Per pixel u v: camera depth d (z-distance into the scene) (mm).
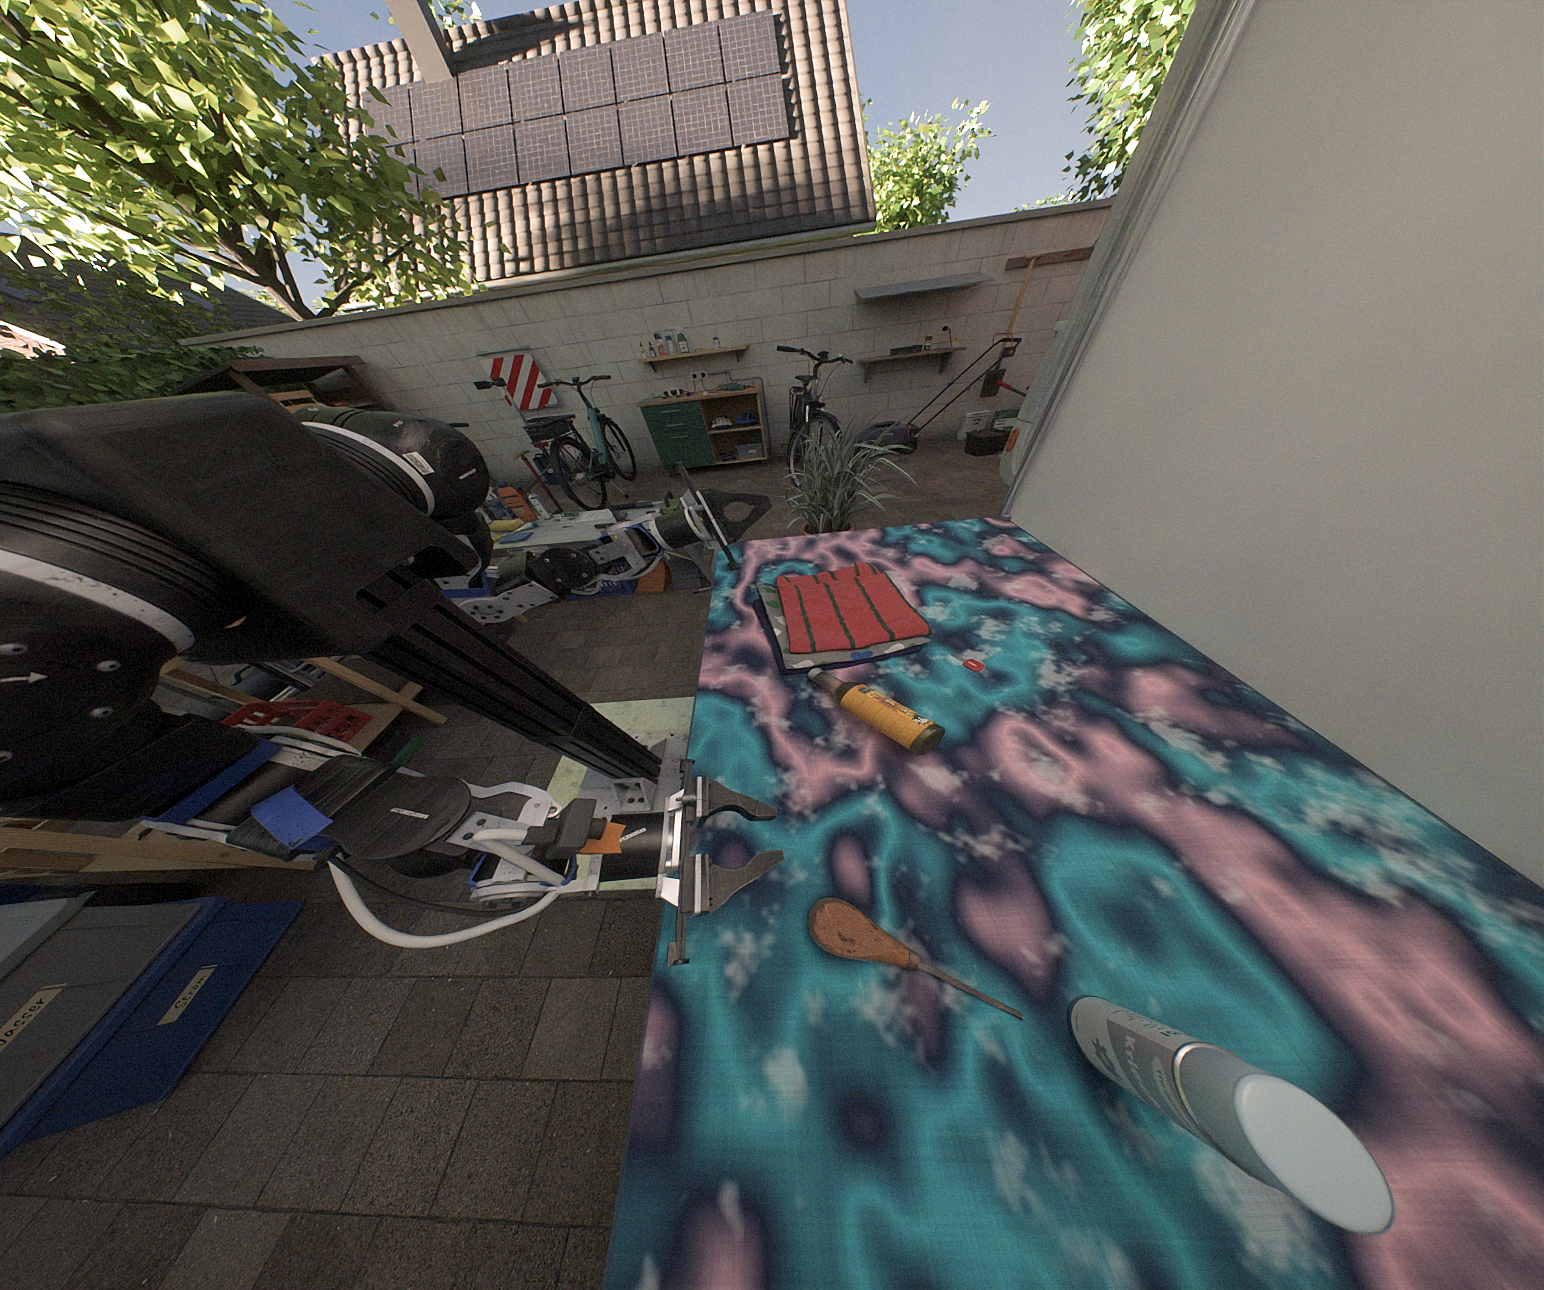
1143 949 312
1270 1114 169
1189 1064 197
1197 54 802
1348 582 399
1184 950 309
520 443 4000
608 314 3112
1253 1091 174
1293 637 449
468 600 447
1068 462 748
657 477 3968
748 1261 224
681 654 1621
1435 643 350
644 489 3668
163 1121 703
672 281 2948
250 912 879
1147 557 614
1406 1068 253
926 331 3241
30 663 131
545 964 828
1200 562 537
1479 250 303
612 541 454
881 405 3738
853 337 3269
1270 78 404
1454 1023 265
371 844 230
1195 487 530
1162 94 873
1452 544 334
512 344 3273
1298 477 425
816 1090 272
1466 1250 205
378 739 1263
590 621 1904
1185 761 430
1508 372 298
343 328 3162
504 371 3380
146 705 185
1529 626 305
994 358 3417
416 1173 627
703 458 3719
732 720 546
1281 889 333
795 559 917
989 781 436
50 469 145
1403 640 368
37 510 147
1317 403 403
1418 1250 206
